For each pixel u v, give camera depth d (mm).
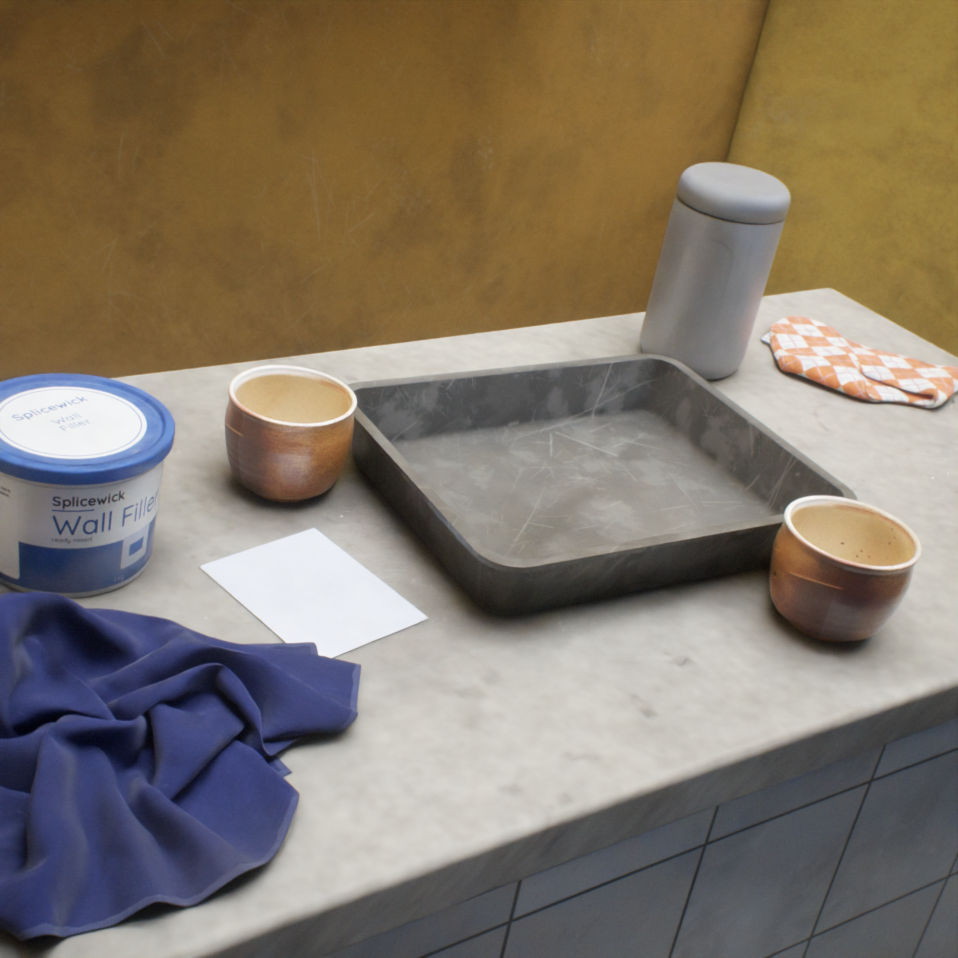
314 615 857
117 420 839
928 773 1029
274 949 666
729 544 944
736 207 1154
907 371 1293
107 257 2006
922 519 1085
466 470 1031
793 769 854
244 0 1927
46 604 744
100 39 1849
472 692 820
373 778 746
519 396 1088
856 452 1166
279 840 689
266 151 2056
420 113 2166
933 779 1038
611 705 830
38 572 823
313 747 759
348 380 1133
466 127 2225
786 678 882
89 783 690
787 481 1037
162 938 640
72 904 640
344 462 961
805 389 1257
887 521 934
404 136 2171
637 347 1279
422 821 725
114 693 748
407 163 2198
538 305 2499
